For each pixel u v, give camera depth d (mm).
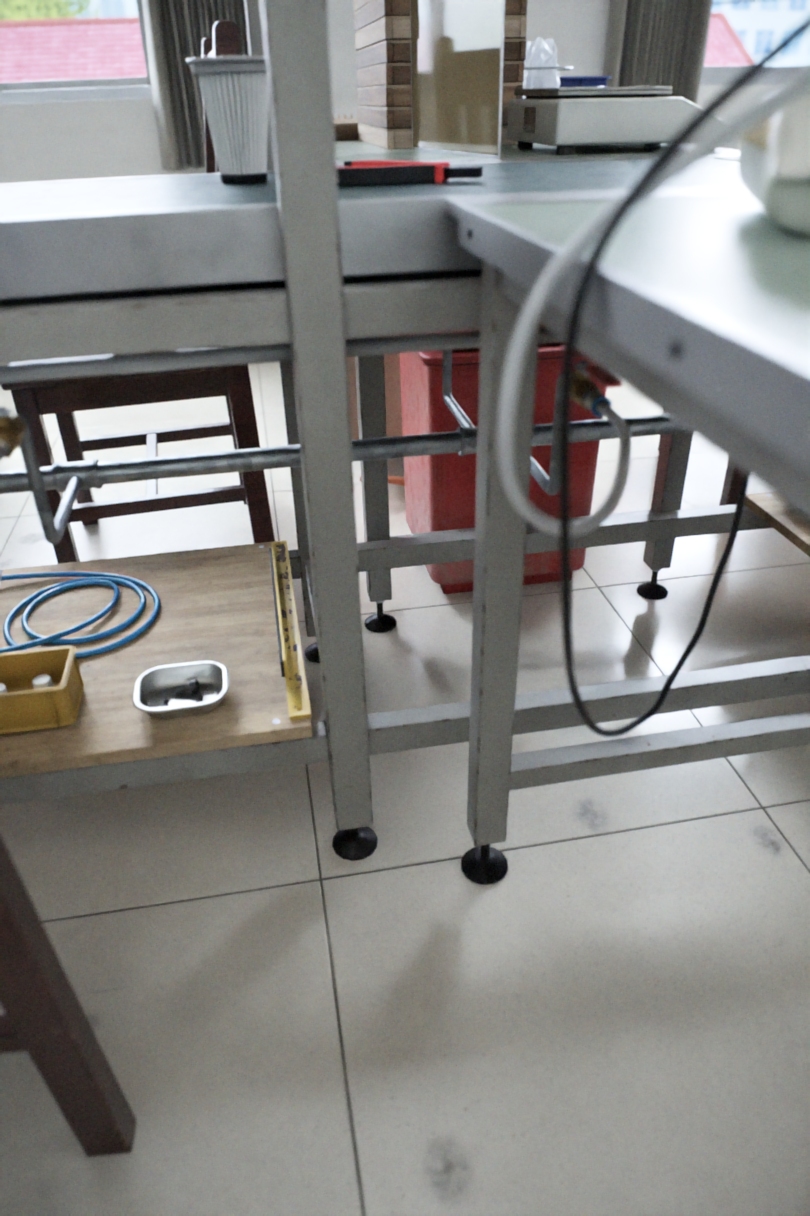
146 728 945
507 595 806
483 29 1062
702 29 2804
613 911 980
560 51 2846
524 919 973
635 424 1065
